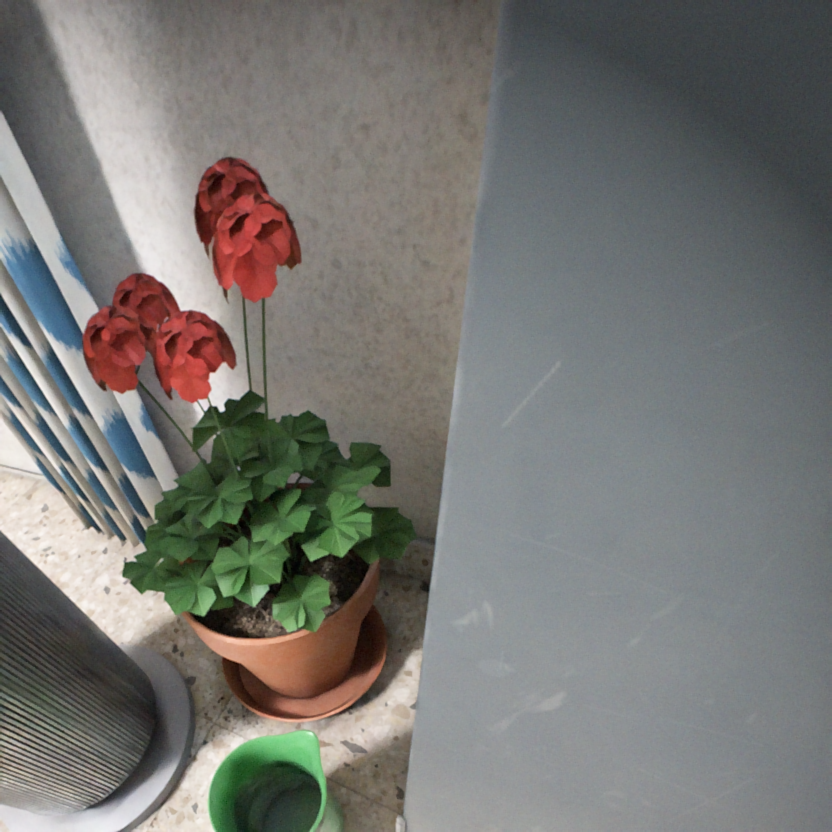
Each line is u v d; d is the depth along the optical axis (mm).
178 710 602
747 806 107
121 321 251
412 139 295
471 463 68
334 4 265
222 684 632
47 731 411
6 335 508
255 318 452
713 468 54
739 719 85
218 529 368
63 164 419
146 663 655
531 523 72
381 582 661
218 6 289
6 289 442
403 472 519
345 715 566
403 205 325
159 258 449
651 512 61
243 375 516
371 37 269
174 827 542
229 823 364
